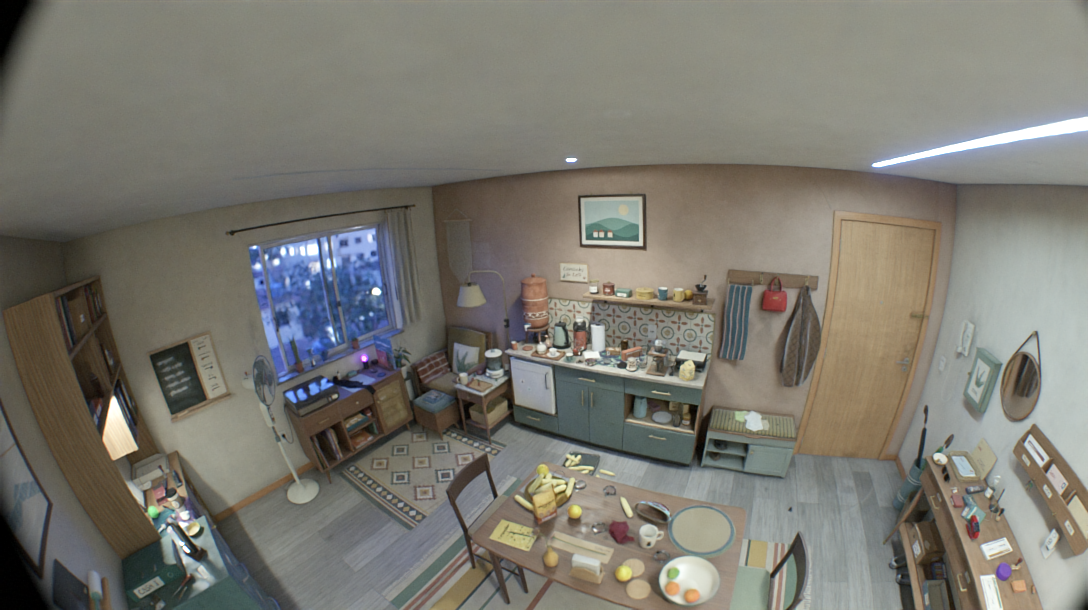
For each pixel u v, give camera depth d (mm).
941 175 1345
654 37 464
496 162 2191
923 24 219
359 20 321
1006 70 189
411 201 3674
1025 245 840
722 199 2552
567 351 3239
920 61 311
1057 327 565
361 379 2981
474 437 3337
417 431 3391
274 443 2305
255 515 1864
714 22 390
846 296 2231
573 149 1802
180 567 555
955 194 1577
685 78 655
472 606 1555
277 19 250
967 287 1474
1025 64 144
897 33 269
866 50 352
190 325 1689
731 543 1254
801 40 388
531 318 3295
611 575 1191
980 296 1307
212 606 531
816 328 2315
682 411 2801
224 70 301
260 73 360
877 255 2042
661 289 2745
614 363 2950
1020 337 862
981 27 152
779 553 1704
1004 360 985
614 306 3186
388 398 3075
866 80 465
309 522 1982
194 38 197
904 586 1038
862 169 1834
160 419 1377
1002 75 207
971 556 571
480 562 1904
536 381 3204
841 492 2051
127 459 1024
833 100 637
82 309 645
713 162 2398
